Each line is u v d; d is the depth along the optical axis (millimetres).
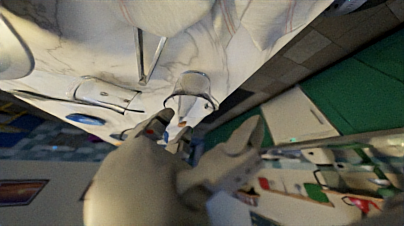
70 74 224
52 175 2240
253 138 78
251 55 175
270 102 1473
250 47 163
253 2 101
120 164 65
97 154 2695
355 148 888
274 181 1643
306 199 1253
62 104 345
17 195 1952
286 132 1157
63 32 151
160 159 77
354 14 698
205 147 2999
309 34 810
